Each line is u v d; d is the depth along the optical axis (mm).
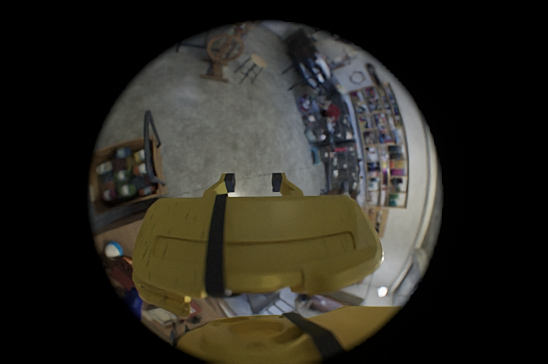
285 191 119
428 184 1005
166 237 59
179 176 947
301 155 2311
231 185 118
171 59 513
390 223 2060
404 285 1261
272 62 1652
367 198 2448
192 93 870
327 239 66
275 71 1728
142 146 519
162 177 685
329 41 1222
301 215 77
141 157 483
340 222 73
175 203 77
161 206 73
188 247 57
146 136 247
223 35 424
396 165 1617
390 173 1786
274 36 1640
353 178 2474
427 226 1088
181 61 613
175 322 211
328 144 2351
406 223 1651
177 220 67
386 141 1610
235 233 65
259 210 78
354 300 1713
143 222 60
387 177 1919
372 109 1577
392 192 1855
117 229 152
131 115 487
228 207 78
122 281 101
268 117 1662
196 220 69
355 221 73
